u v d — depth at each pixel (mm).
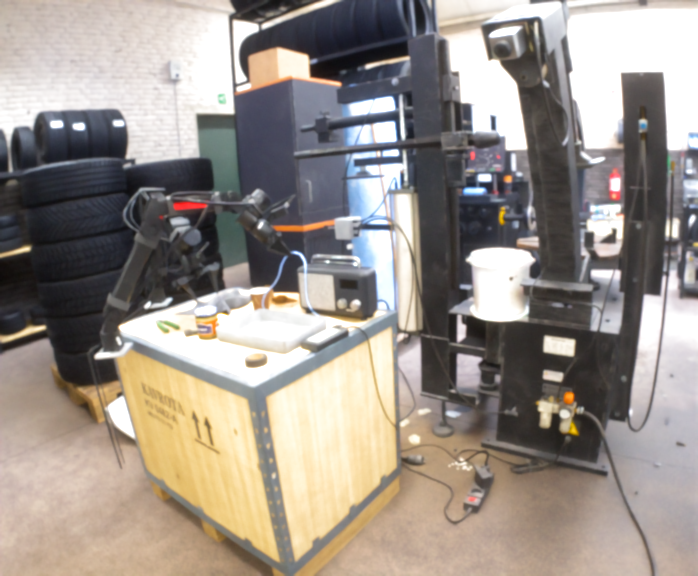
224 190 5989
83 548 1291
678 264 4011
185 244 1321
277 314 1385
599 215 6324
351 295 1339
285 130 2337
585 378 1524
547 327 1576
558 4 1028
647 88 1287
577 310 1493
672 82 5498
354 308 1325
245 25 5670
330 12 3527
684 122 5556
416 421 2085
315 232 2504
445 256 1756
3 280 3670
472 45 7299
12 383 2659
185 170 2566
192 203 1243
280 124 2348
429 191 1729
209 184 2761
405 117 1760
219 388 1068
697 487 1318
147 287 1660
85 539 1336
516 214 3755
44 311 2225
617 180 6318
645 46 5583
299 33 3741
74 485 1640
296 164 2355
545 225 1353
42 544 1279
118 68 4350
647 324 2953
